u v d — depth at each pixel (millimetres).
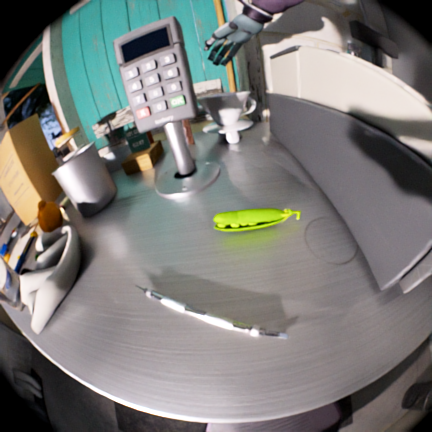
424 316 64
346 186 135
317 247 143
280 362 86
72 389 430
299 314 107
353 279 115
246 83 386
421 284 86
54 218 211
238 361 91
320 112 139
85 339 99
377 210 97
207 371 87
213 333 107
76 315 116
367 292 104
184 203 214
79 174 185
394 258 81
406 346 58
